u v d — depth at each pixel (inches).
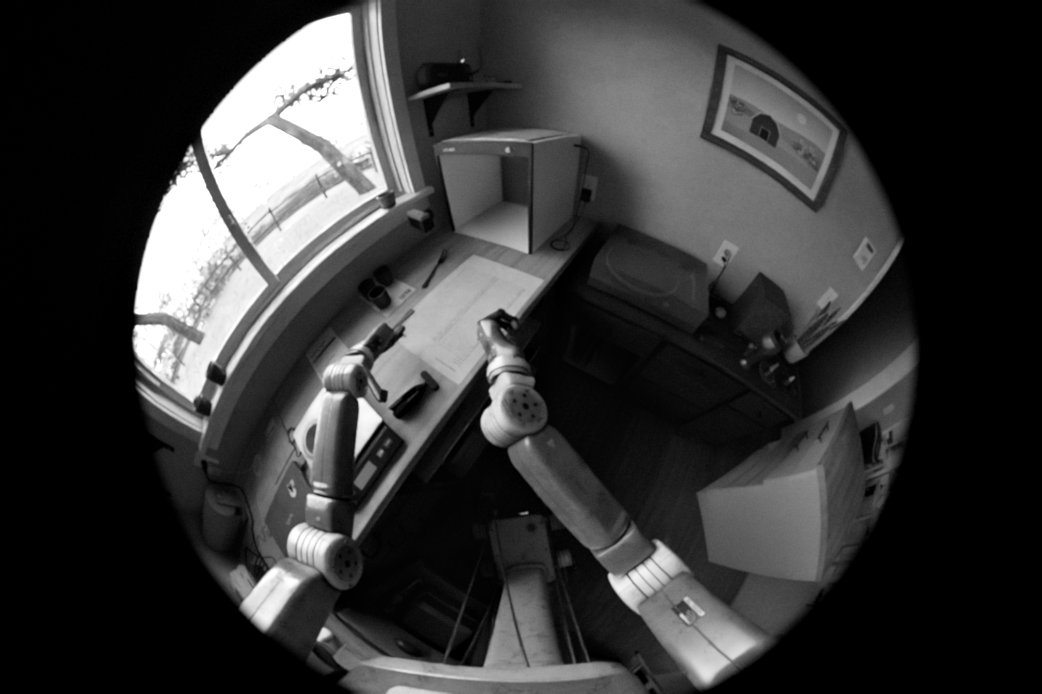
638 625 21.56
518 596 16.30
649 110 16.82
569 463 9.93
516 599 15.61
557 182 26.46
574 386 57.24
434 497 29.06
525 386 11.62
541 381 58.05
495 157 32.56
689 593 3.89
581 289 31.73
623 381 44.44
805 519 9.44
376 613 10.46
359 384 13.59
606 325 33.86
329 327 24.85
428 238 34.55
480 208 37.71
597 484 9.76
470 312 25.47
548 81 18.66
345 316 25.83
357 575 6.12
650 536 36.28
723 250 26.48
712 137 14.53
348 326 24.88
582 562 34.50
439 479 31.88
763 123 7.70
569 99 20.46
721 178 18.69
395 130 18.09
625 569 7.03
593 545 8.23
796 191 10.80
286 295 16.86
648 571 6.45
